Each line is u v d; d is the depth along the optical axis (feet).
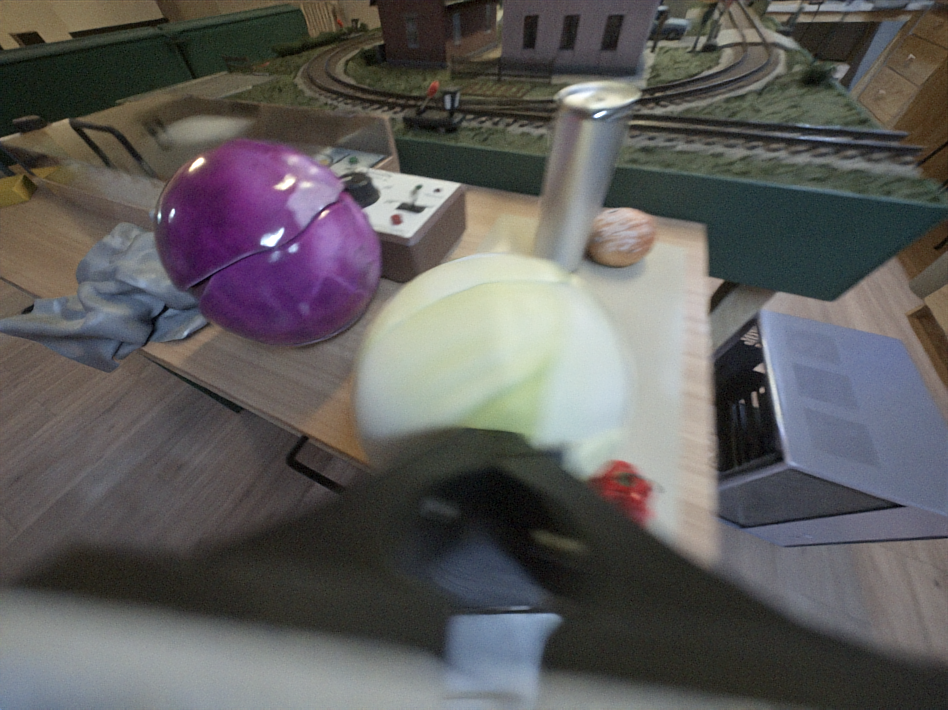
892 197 1.050
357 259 0.753
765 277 1.359
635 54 2.071
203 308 0.674
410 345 0.370
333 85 2.298
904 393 1.996
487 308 0.355
